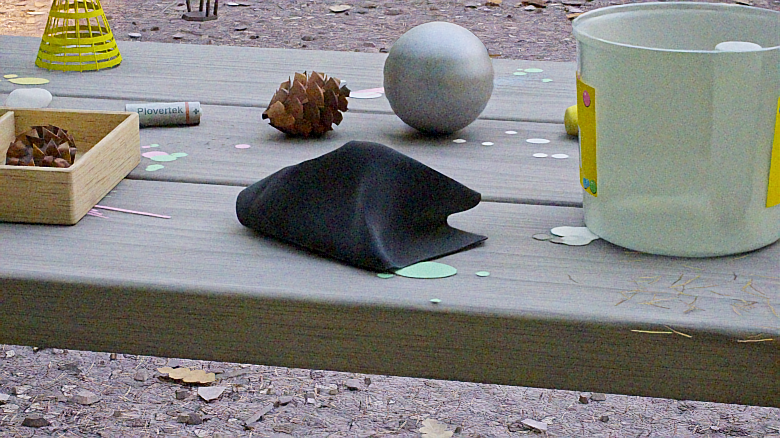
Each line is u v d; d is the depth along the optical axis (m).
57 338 0.995
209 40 3.720
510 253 1.020
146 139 1.238
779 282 0.976
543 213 1.087
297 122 1.231
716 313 0.933
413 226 1.035
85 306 0.986
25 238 1.044
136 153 1.173
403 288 0.967
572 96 1.348
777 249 1.026
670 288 0.967
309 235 1.011
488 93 1.229
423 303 0.949
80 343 0.993
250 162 1.186
